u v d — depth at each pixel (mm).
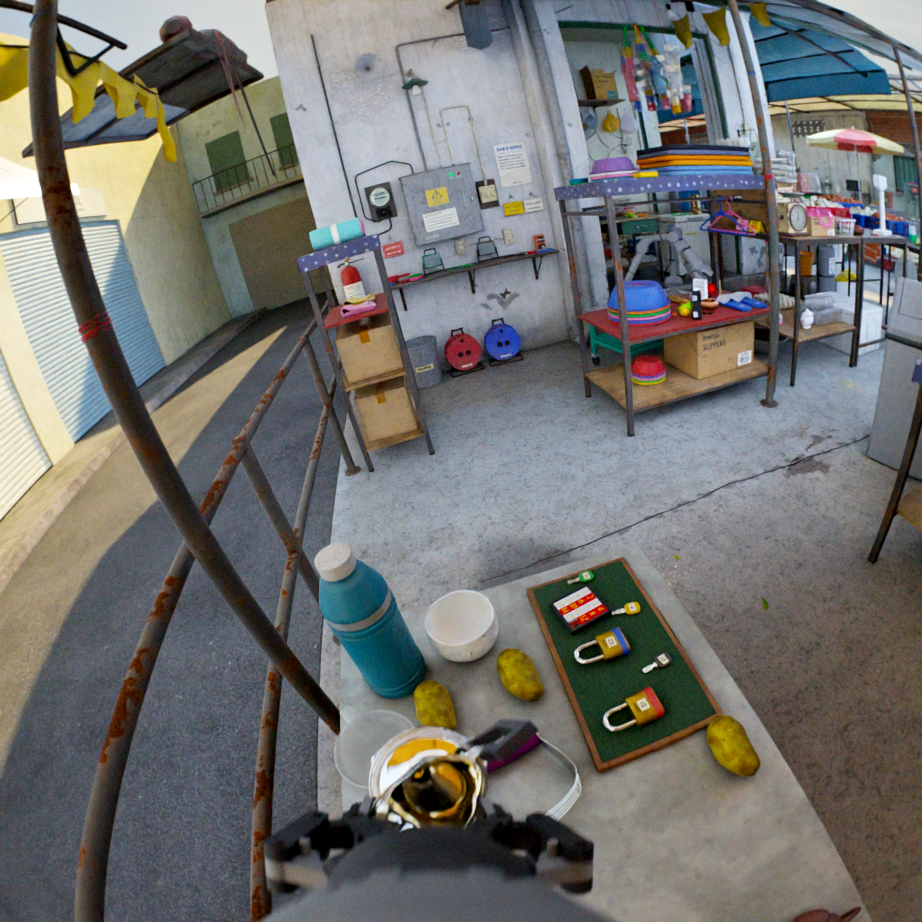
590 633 711
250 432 1188
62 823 787
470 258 3296
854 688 869
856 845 504
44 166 327
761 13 1627
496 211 3154
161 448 568
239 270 10875
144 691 479
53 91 286
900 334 1274
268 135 9311
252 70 2004
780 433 1981
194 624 1697
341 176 2831
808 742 810
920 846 371
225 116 8743
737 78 2745
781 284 3797
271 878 117
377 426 2482
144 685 483
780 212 1959
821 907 223
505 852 111
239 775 1070
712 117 3112
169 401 5442
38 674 1454
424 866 87
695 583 1397
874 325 2403
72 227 391
